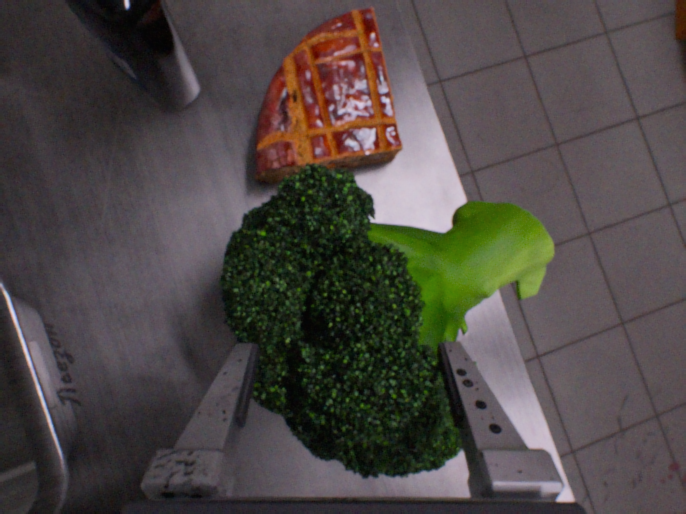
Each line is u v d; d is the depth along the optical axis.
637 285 1.255
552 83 1.271
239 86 0.297
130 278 0.279
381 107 0.277
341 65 0.272
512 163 1.237
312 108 0.268
